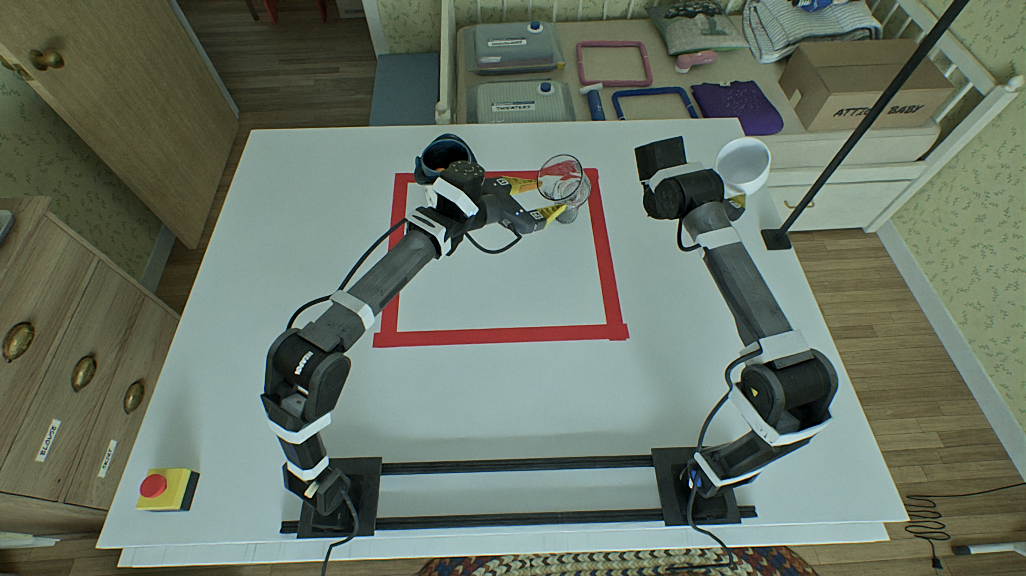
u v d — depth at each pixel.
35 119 1.617
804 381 0.535
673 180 0.644
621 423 0.970
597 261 1.180
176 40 2.171
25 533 1.481
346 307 0.623
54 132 1.685
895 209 2.133
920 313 2.043
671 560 1.559
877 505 0.887
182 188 2.155
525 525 0.866
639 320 1.093
